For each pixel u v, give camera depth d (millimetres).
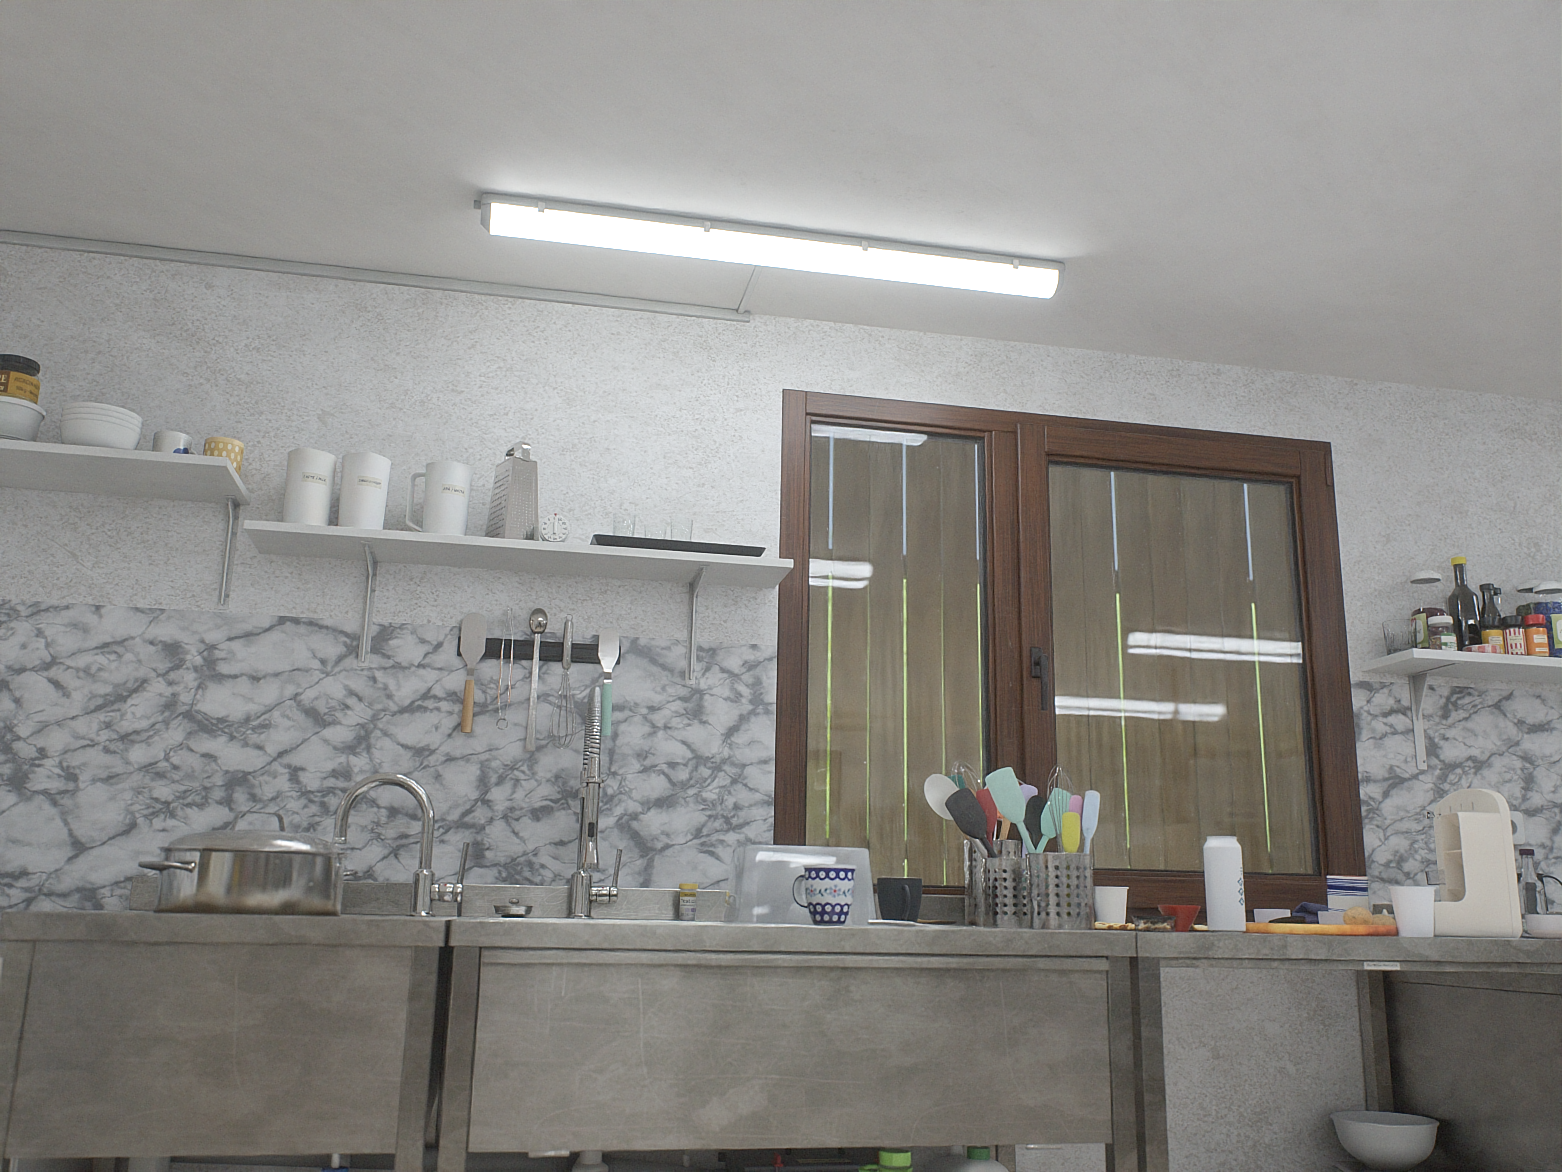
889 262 2853
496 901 2777
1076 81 2311
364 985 2038
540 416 3064
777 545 3109
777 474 3149
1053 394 3348
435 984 2056
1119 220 2767
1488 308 3126
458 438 3014
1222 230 2799
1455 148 2487
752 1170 2502
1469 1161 2827
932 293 3108
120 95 2408
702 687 2995
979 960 2217
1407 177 2587
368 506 2796
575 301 3129
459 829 2820
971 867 2871
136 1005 1969
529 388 3074
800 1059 2143
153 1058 1958
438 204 2759
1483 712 3388
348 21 2194
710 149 2540
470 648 2893
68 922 1962
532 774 2876
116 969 1975
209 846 2191
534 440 3048
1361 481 3473
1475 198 2656
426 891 2488
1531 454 3602
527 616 2954
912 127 2456
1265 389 3478
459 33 2218
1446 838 2605
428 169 2629
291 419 2947
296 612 2855
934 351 3308
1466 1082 2851
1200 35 2185
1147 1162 2214
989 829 2724
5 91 2403
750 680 3021
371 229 2867
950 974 2223
